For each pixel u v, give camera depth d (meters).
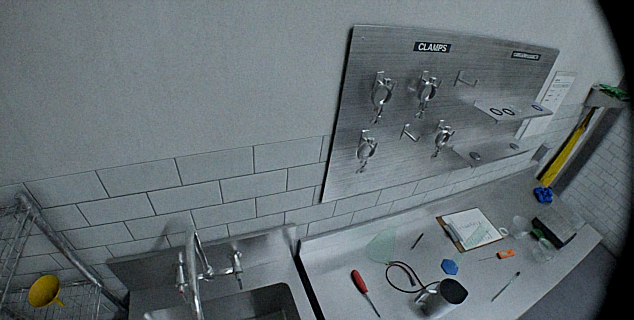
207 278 0.827
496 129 0.992
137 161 0.590
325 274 1.008
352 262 1.053
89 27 0.390
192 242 0.582
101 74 0.446
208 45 0.484
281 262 1.043
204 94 0.544
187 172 0.657
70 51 0.400
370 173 0.881
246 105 0.593
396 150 0.849
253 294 0.977
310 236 1.038
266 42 0.516
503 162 1.253
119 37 0.419
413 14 0.568
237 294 0.937
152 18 0.420
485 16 0.627
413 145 0.862
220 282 0.958
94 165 0.557
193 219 0.772
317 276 1.000
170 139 0.584
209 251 0.866
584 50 0.895
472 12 0.607
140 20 0.415
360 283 0.952
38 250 0.651
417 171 0.974
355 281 0.974
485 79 0.773
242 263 0.978
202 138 0.610
